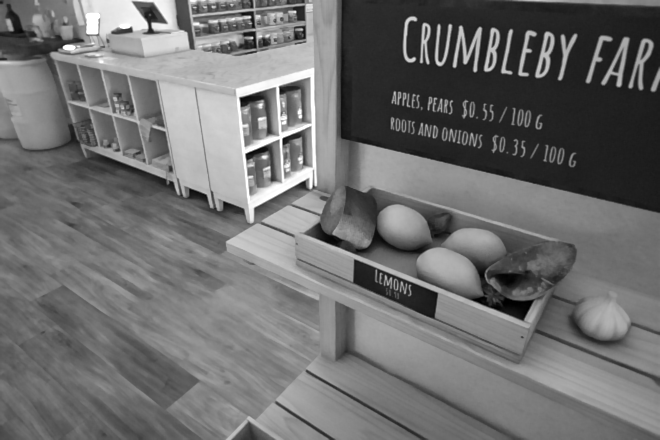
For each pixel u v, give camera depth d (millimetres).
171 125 3336
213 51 5340
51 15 4595
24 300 2554
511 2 535
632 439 727
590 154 551
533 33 534
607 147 537
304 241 585
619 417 410
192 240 3106
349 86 713
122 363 2149
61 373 2097
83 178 4009
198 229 3235
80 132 4218
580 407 429
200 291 2622
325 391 942
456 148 649
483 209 716
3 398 1977
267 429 793
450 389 921
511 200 683
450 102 627
